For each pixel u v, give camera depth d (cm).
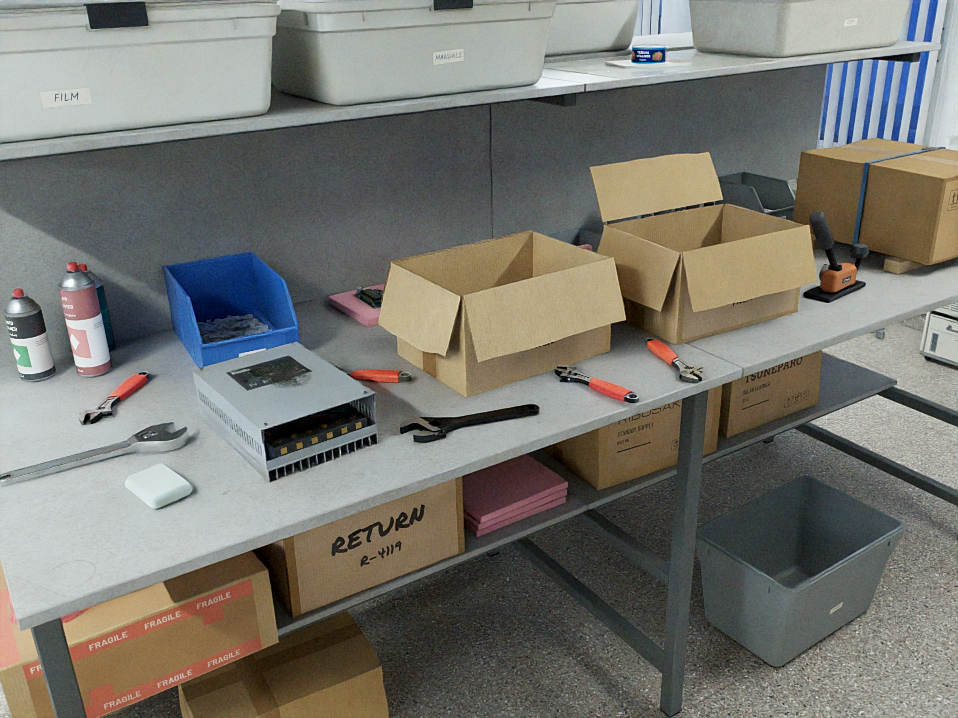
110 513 135.9
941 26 402.3
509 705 230.6
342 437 148.7
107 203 188.4
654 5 537.1
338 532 196.6
